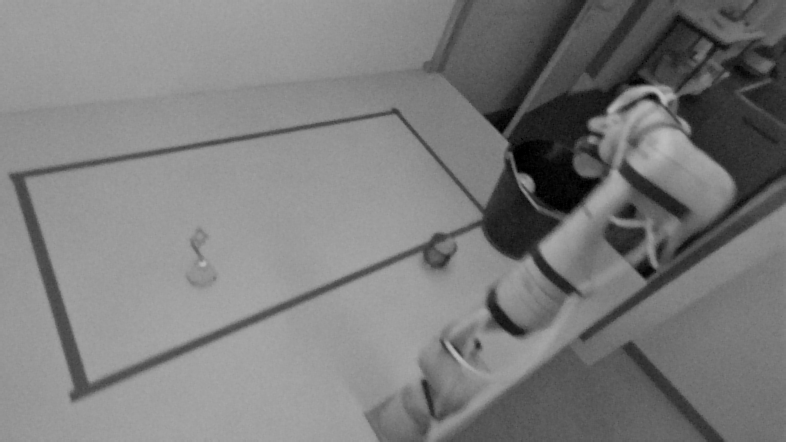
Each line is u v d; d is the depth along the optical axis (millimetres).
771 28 6511
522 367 554
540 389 2138
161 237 1061
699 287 1784
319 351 1000
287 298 1059
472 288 1248
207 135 1314
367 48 1678
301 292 1080
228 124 1369
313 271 1127
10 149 1090
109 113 1255
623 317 2076
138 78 1276
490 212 1339
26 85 1130
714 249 1703
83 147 1157
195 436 827
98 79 1216
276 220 1193
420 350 1077
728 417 2131
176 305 970
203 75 1382
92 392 823
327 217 1253
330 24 1502
